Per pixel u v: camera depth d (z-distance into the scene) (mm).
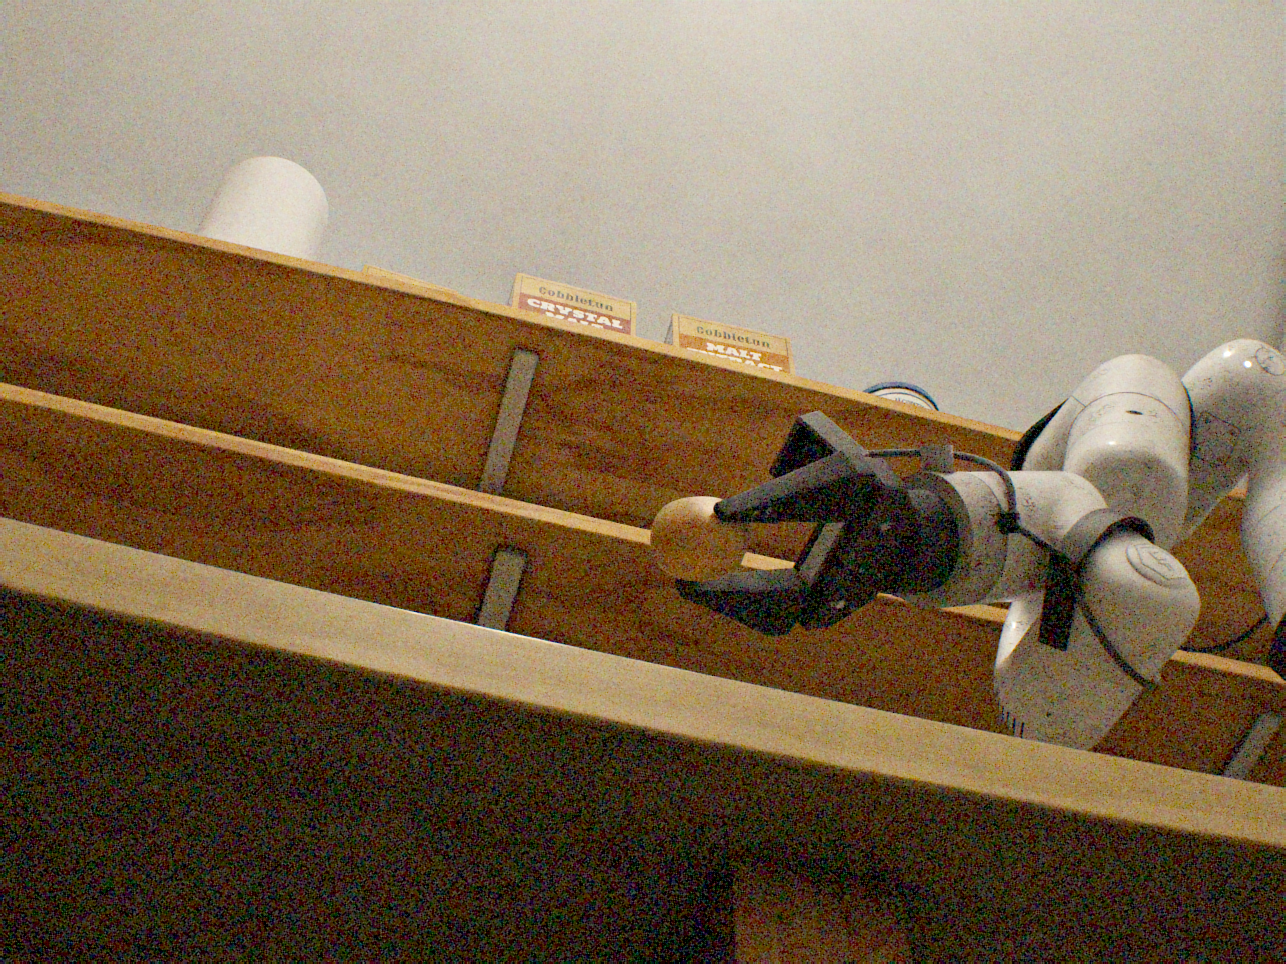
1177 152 1985
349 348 1560
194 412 1604
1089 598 910
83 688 590
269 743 602
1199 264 1994
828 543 887
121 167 1831
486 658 602
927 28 1938
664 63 1902
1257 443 1172
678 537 835
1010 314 1966
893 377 1952
